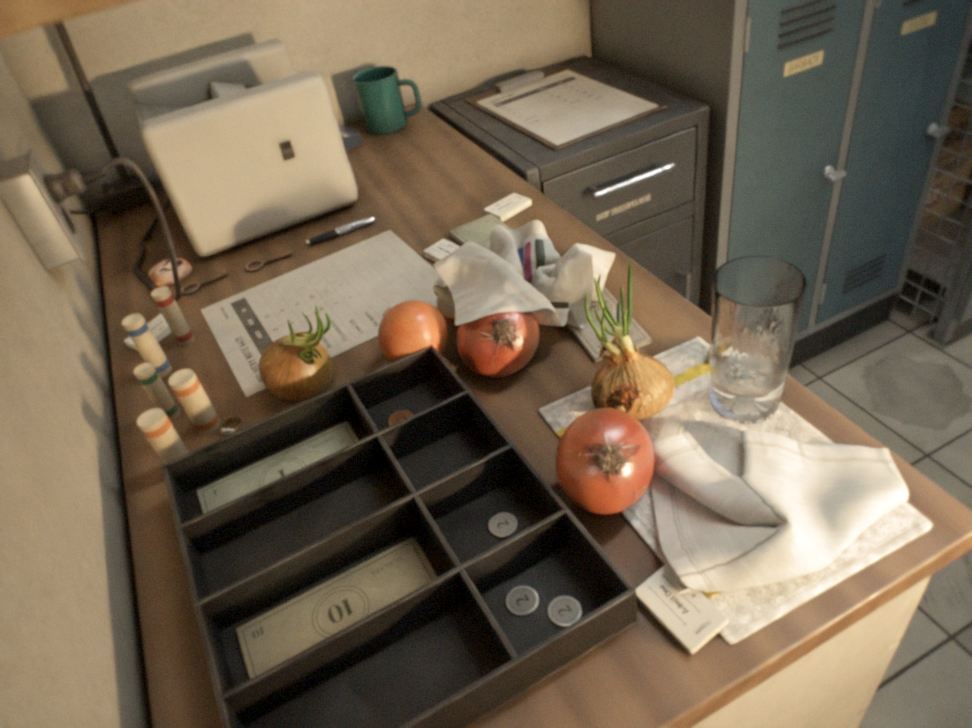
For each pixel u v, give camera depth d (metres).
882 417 1.592
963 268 1.602
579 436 0.557
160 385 0.742
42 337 0.685
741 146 1.256
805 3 1.143
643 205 1.256
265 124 0.951
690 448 0.589
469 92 1.412
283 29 1.217
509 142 1.206
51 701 0.412
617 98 1.271
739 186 1.308
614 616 0.493
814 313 1.644
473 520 0.604
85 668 0.473
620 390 0.626
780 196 1.373
